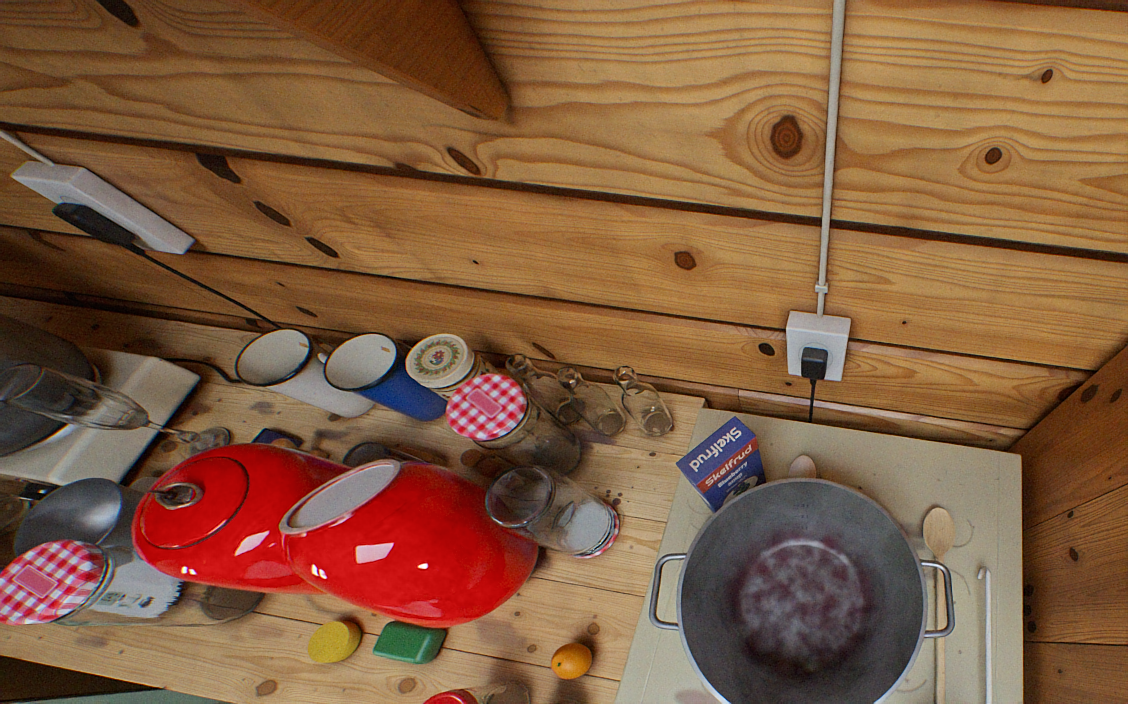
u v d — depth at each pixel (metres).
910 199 0.322
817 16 0.235
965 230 0.337
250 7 0.175
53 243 0.568
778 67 0.259
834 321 0.446
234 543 0.374
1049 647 0.449
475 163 0.354
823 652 0.465
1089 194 0.297
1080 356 0.447
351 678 0.509
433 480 0.400
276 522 0.388
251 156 0.397
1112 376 0.418
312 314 0.630
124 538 0.498
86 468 0.552
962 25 0.229
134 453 0.588
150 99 0.348
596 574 0.550
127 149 0.405
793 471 0.499
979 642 0.473
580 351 0.603
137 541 0.370
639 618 0.483
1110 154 0.273
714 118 0.292
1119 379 0.406
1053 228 0.324
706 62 0.263
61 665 0.515
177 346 0.677
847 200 0.331
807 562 0.500
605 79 0.281
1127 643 0.343
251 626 0.530
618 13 0.248
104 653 0.520
